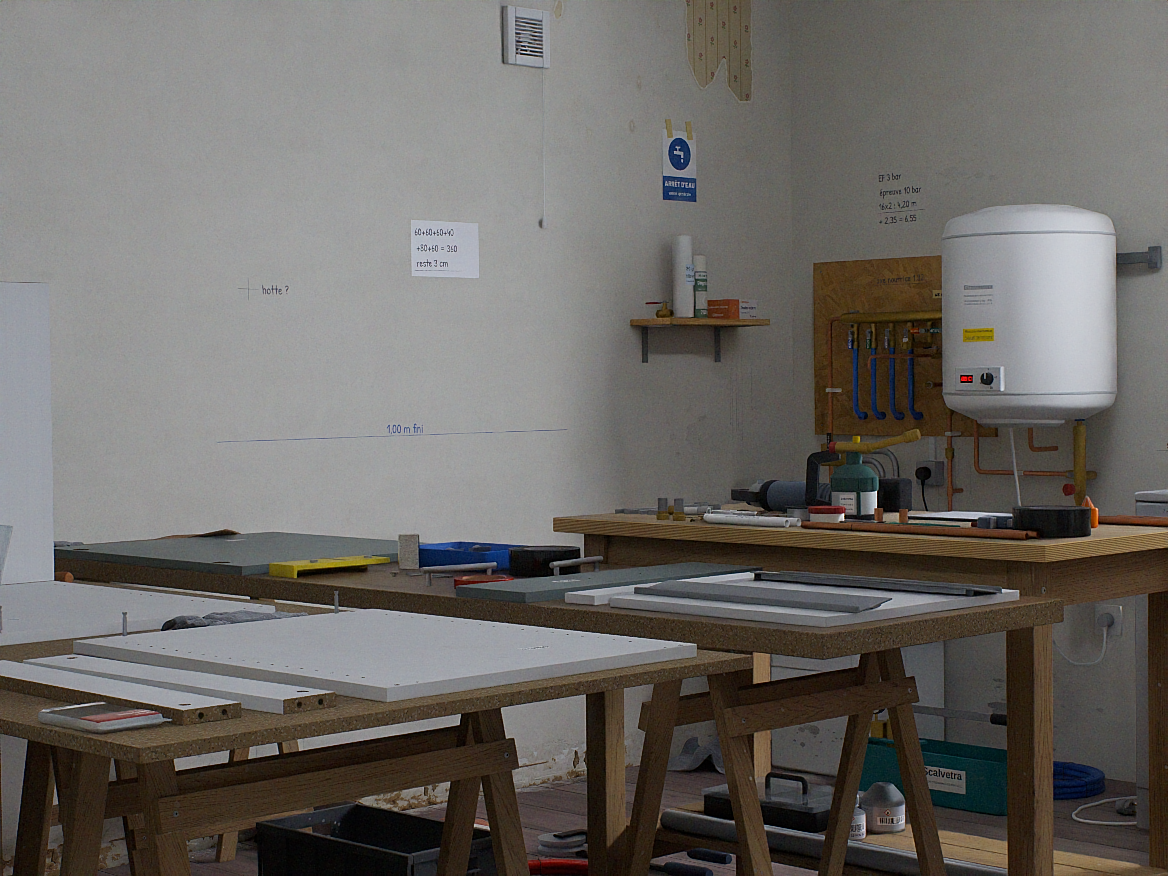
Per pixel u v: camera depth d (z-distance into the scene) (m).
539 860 4.985
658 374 6.421
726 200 6.624
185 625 3.336
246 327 5.374
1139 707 5.324
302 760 2.975
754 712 3.361
